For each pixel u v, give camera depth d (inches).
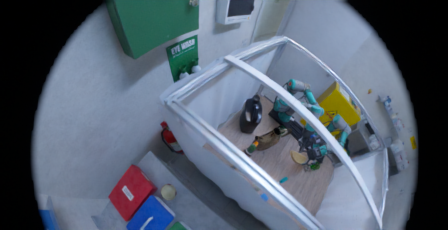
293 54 55.71
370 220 15.11
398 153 30.12
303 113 13.61
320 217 34.17
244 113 35.30
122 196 22.10
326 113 59.17
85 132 14.41
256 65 26.54
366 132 45.61
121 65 13.55
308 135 25.54
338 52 34.39
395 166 37.49
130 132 26.44
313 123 13.44
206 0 13.34
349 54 30.11
